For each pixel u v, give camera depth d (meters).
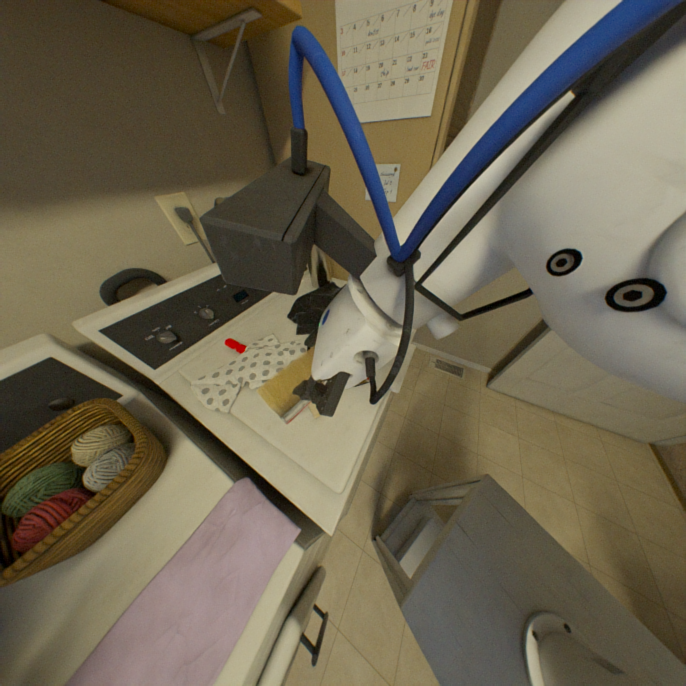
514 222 0.068
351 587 0.767
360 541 0.858
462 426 1.204
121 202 0.426
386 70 0.422
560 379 1.077
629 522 0.881
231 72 0.516
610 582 0.762
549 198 0.058
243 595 0.231
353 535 0.872
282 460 0.335
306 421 0.358
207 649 0.206
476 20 0.374
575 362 0.977
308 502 0.293
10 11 0.279
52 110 0.328
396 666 0.647
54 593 0.237
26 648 0.211
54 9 0.304
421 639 0.280
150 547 0.263
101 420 0.346
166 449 0.352
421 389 1.398
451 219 0.083
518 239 0.068
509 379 1.239
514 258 0.072
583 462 1.052
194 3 0.343
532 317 1.076
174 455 0.344
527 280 0.070
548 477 1.008
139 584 0.240
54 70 0.319
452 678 0.259
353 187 0.614
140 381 0.566
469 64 0.442
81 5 0.320
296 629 0.310
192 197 0.531
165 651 0.206
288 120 0.581
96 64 0.348
